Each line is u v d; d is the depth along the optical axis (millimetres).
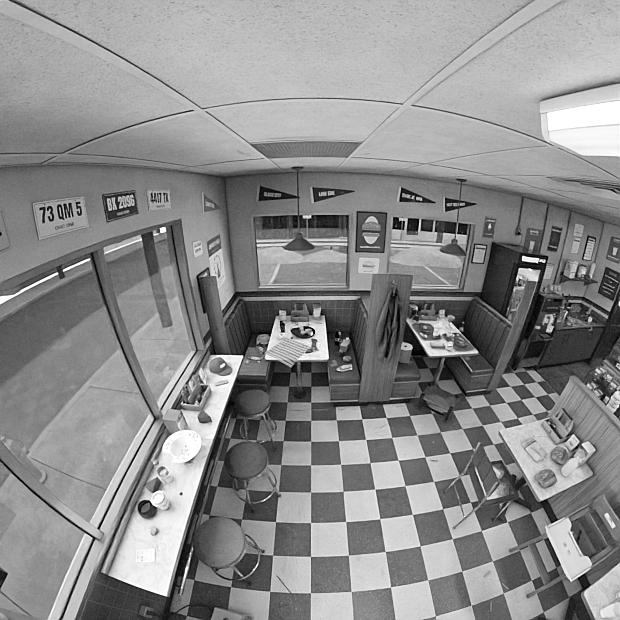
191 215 2062
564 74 203
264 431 2729
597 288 3130
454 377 3425
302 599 1203
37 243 650
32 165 543
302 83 472
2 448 448
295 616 1082
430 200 2927
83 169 822
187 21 198
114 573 688
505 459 2122
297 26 248
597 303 3145
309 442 2600
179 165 1493
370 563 1443
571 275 3109
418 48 283
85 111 370
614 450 974
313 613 1104
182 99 473
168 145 921
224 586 1248
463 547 1425
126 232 1229
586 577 722
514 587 979
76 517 686
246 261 3321
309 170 2671
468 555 1351
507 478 1524
